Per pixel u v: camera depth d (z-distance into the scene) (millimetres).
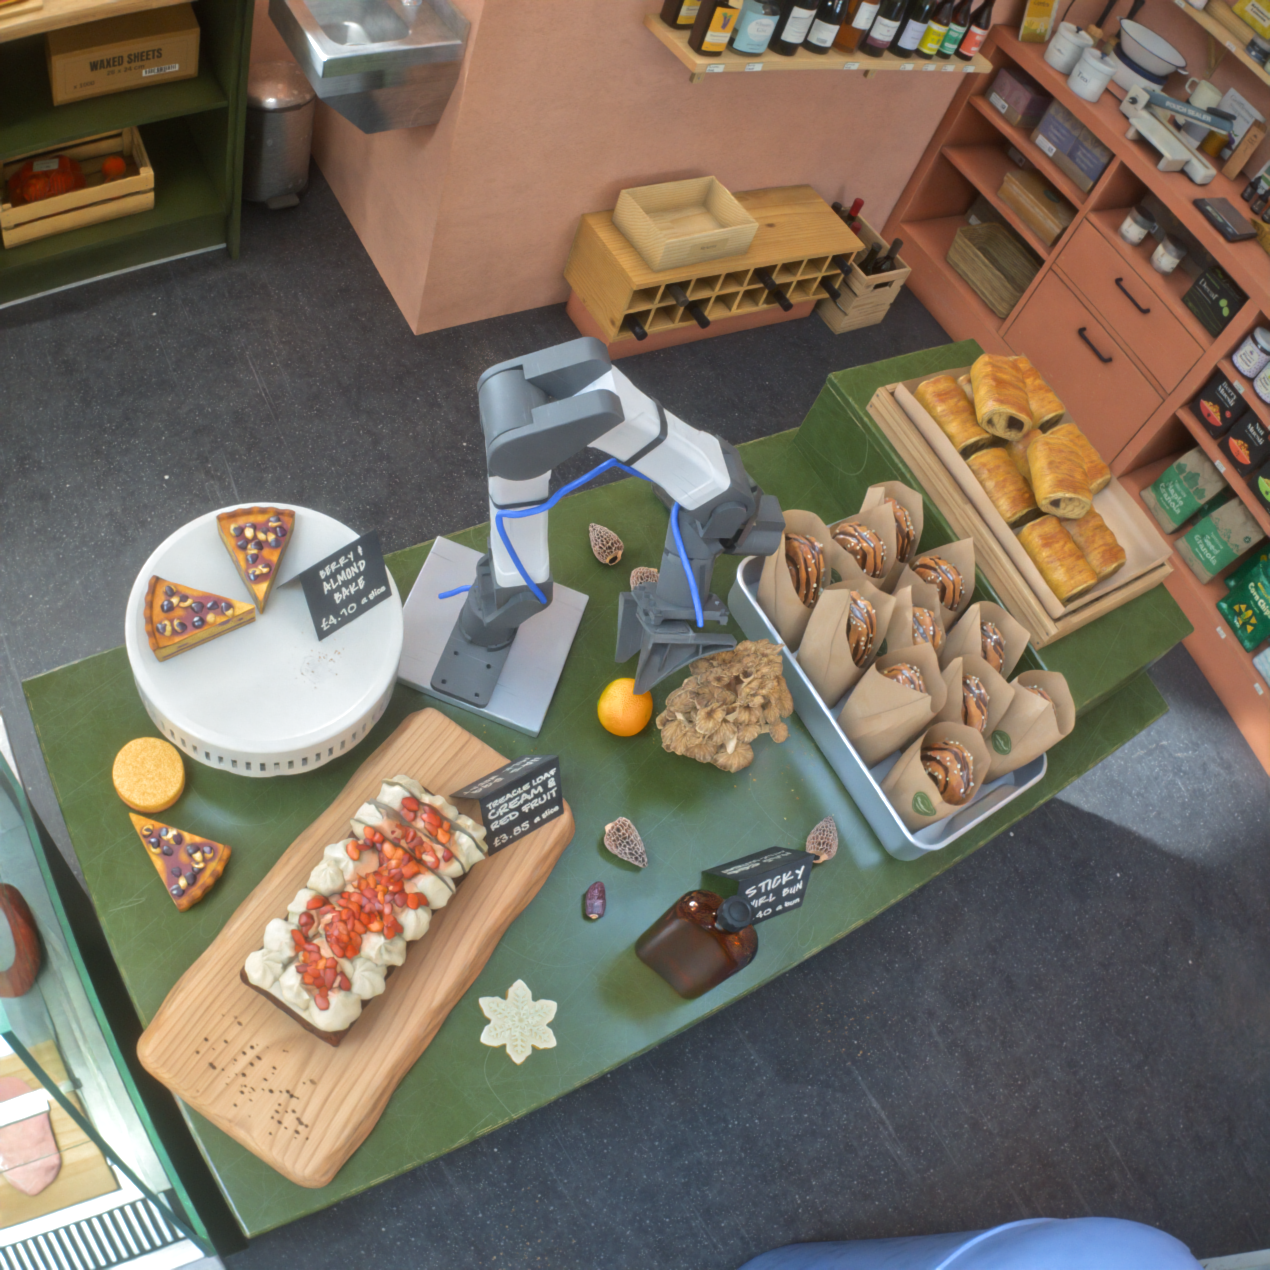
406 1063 1006
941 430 1395
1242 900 2534
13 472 2249
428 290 2661
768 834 1273
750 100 2637
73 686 1131
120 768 1075
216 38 2320
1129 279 2743
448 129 2277
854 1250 1498
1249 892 2554
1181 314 2639
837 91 2762
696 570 1189
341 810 1112
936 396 1410
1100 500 1478
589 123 2440
